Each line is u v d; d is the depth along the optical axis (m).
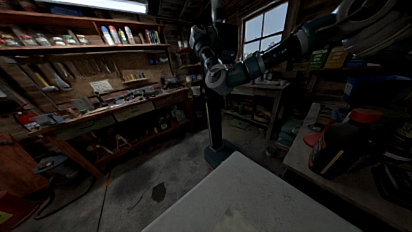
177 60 1.977
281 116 1.571
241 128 1.825
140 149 1.566
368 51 0.159
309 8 0.990
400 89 0.352
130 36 1.229
